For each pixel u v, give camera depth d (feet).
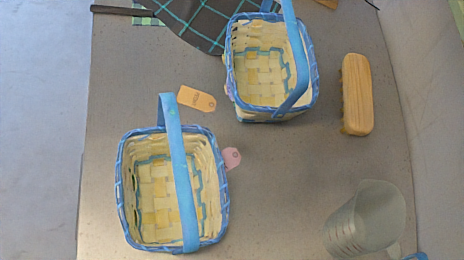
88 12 6.774
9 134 5.847
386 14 2.864
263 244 2.232
